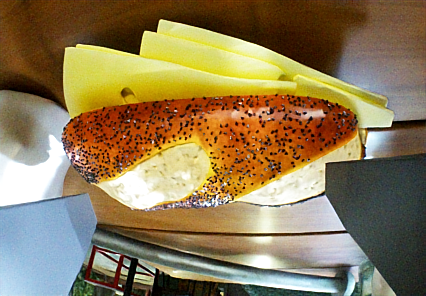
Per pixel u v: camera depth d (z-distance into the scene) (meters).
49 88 0.129
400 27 0.078
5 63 0.116
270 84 0.085
